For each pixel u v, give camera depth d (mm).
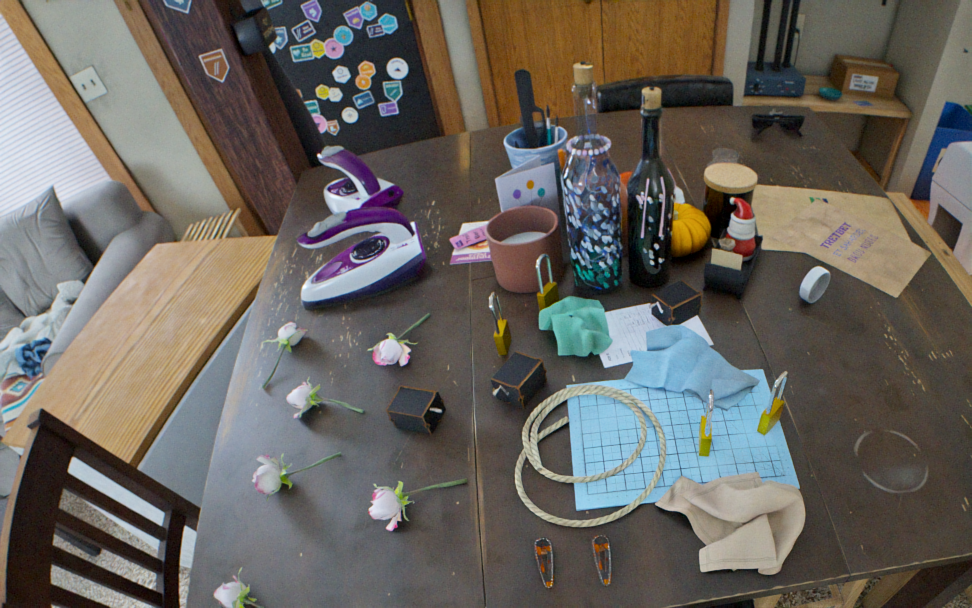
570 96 1829
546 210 822
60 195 1552
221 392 1110
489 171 1053
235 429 786
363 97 1656
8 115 1183
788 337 835
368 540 704
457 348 832
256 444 772
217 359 1069
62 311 1429
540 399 786
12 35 959
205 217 1896
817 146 1101
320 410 792
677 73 1789
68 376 1050
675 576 680
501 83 1733
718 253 801
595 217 731
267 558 697
